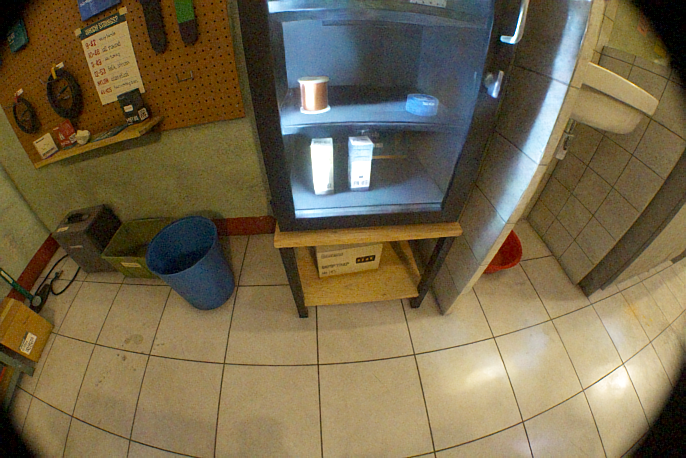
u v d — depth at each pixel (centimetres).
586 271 72.0
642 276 74.2
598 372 50.2
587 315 67.4
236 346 70.7
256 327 75.9
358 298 73.1
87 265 84.4
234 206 96.2
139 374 59.6
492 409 51.9
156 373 60.9
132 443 42.7
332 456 47.4
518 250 83.8
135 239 98.3
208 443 47.7
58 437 35.2
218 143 76.1
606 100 31.3
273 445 49.2
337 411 56.6
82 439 38.2
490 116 34.0
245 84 63.4
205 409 54.9
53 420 38.6
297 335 74.1
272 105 32.1
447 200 46.9
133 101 51.9
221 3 44.6
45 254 90.8
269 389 61.1
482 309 77.3
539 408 48.4
